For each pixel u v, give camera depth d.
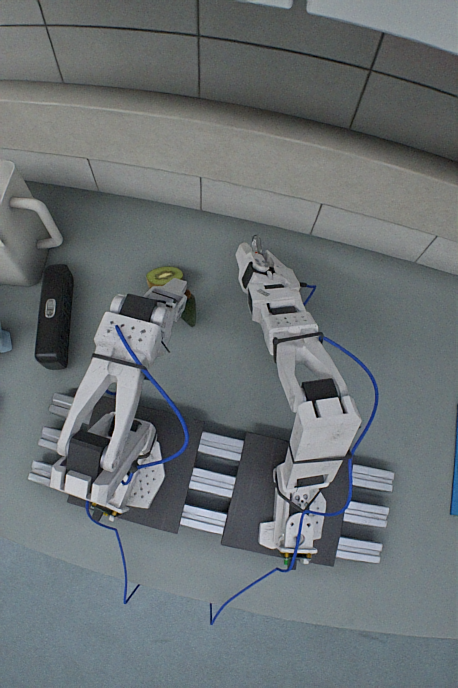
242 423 0.639
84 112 0.526
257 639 1.286
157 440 0.590
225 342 0.680
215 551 0.578
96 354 0.373
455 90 0.405
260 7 0.381
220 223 0.753
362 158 0.494
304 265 0.728
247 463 0.581
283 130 0.503
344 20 0.107
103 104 0.516
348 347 0.681
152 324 0.382
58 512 0.590
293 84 0.467
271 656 1.265
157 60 0.475
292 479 0.432
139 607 1.317
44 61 0.501
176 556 0.575
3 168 0.583
